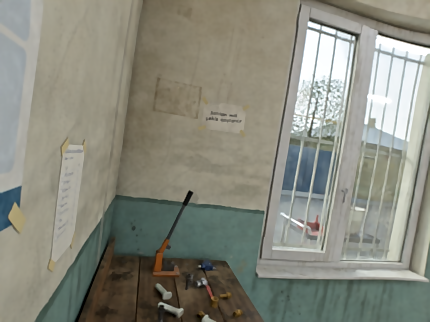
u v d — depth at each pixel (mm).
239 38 1410
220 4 1373
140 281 1098
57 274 481
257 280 1552
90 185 687
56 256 459
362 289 1736
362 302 1746
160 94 1343
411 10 1638
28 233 330
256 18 1422
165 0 1310
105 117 764
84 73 489
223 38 1391
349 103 1709
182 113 1375
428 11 1663
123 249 1365
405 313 1834
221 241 1482
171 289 1074
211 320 875
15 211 285
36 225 355
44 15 292
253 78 1446
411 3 1633
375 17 1680
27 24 258
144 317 872
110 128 880
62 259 505
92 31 495
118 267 1187
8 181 262
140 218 1372
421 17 1659
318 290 1655
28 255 338
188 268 1283
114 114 924
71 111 445
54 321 498
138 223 1371
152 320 863
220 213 1467
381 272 1803
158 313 906
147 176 1362
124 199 1346
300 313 1640
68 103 423
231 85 1421
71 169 489
